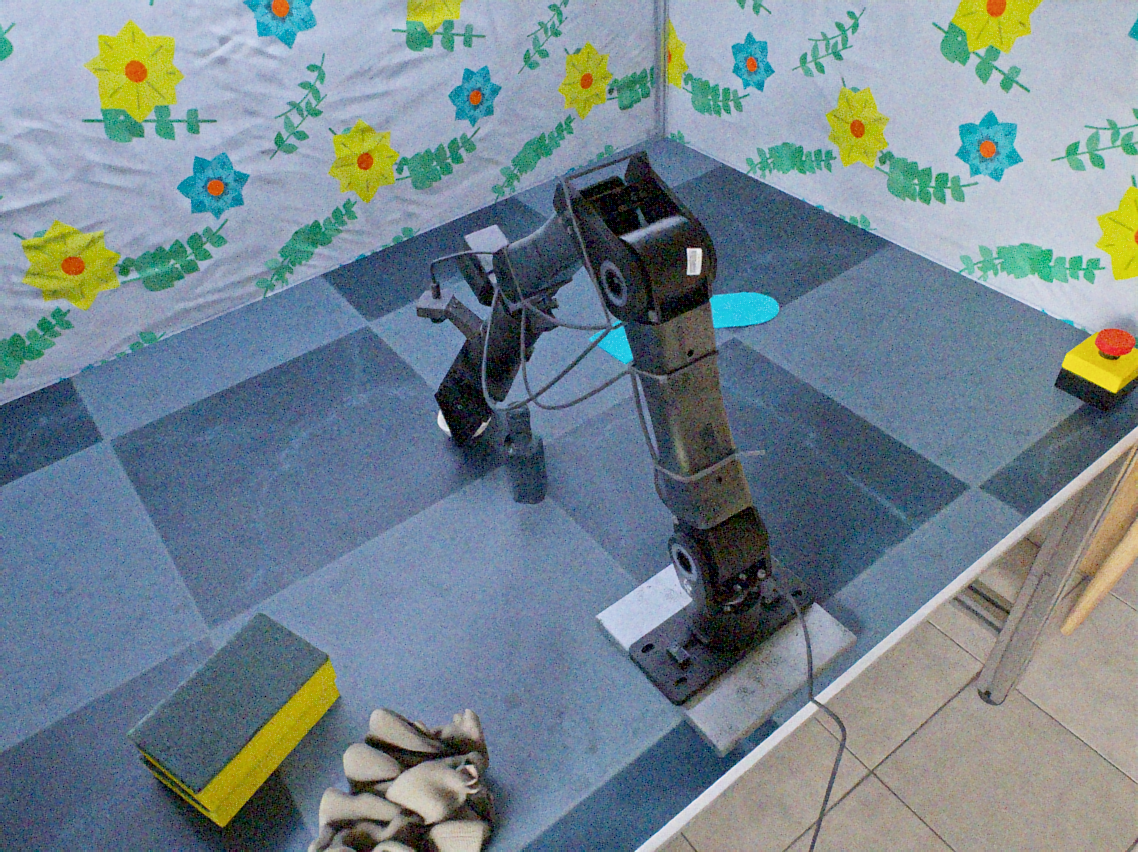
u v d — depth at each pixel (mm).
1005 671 1539
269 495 1054
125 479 1090
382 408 1159
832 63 1317
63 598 959
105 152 1129
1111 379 1044
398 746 727
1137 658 1670
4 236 1109
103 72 1082
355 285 1382
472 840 693
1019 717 1598
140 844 758
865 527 962
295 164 1290
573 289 1337
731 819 1494
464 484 1048
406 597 931
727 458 745
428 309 985
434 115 1388
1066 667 1665
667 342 683
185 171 1201
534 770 783
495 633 891
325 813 698
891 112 1274
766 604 858
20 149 1071
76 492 1078
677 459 734
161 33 1098
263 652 803
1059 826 1457
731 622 801
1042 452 1029
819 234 1408
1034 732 1576
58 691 874
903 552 935
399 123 1358
